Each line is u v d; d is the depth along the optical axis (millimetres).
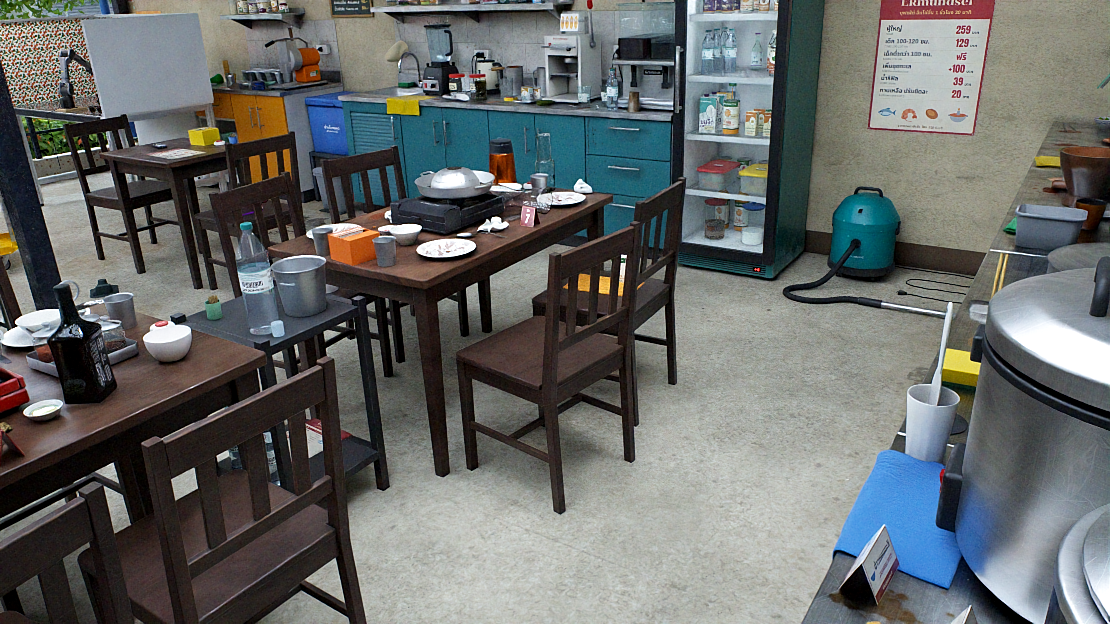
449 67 5642
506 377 2587
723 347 3762
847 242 4407
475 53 5800
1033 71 4039
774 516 2583
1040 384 901
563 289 3262
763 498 2674
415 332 4054
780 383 3414
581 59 4945
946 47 4209
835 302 4200
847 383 3392
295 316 2471
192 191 5245
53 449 1661
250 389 2081
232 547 1632
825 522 2546
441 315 4249
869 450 2916
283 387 1621
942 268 4582
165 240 5730
